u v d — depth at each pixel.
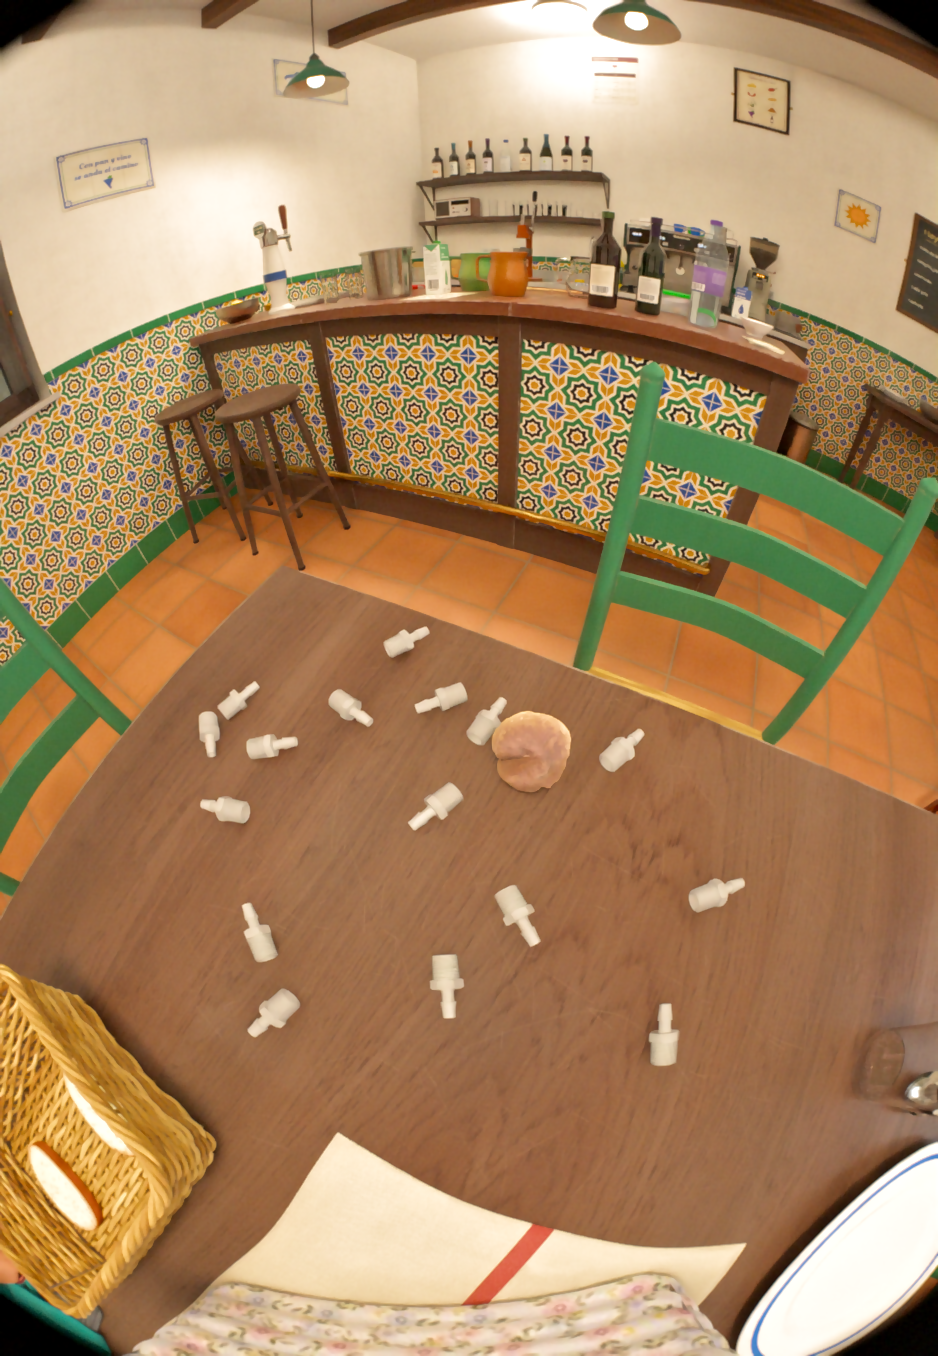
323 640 0.396
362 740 0.332
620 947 0.233
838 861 0.245
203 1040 0.189
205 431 1.745
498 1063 0.192
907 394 1.517
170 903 0.247
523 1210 0.123
